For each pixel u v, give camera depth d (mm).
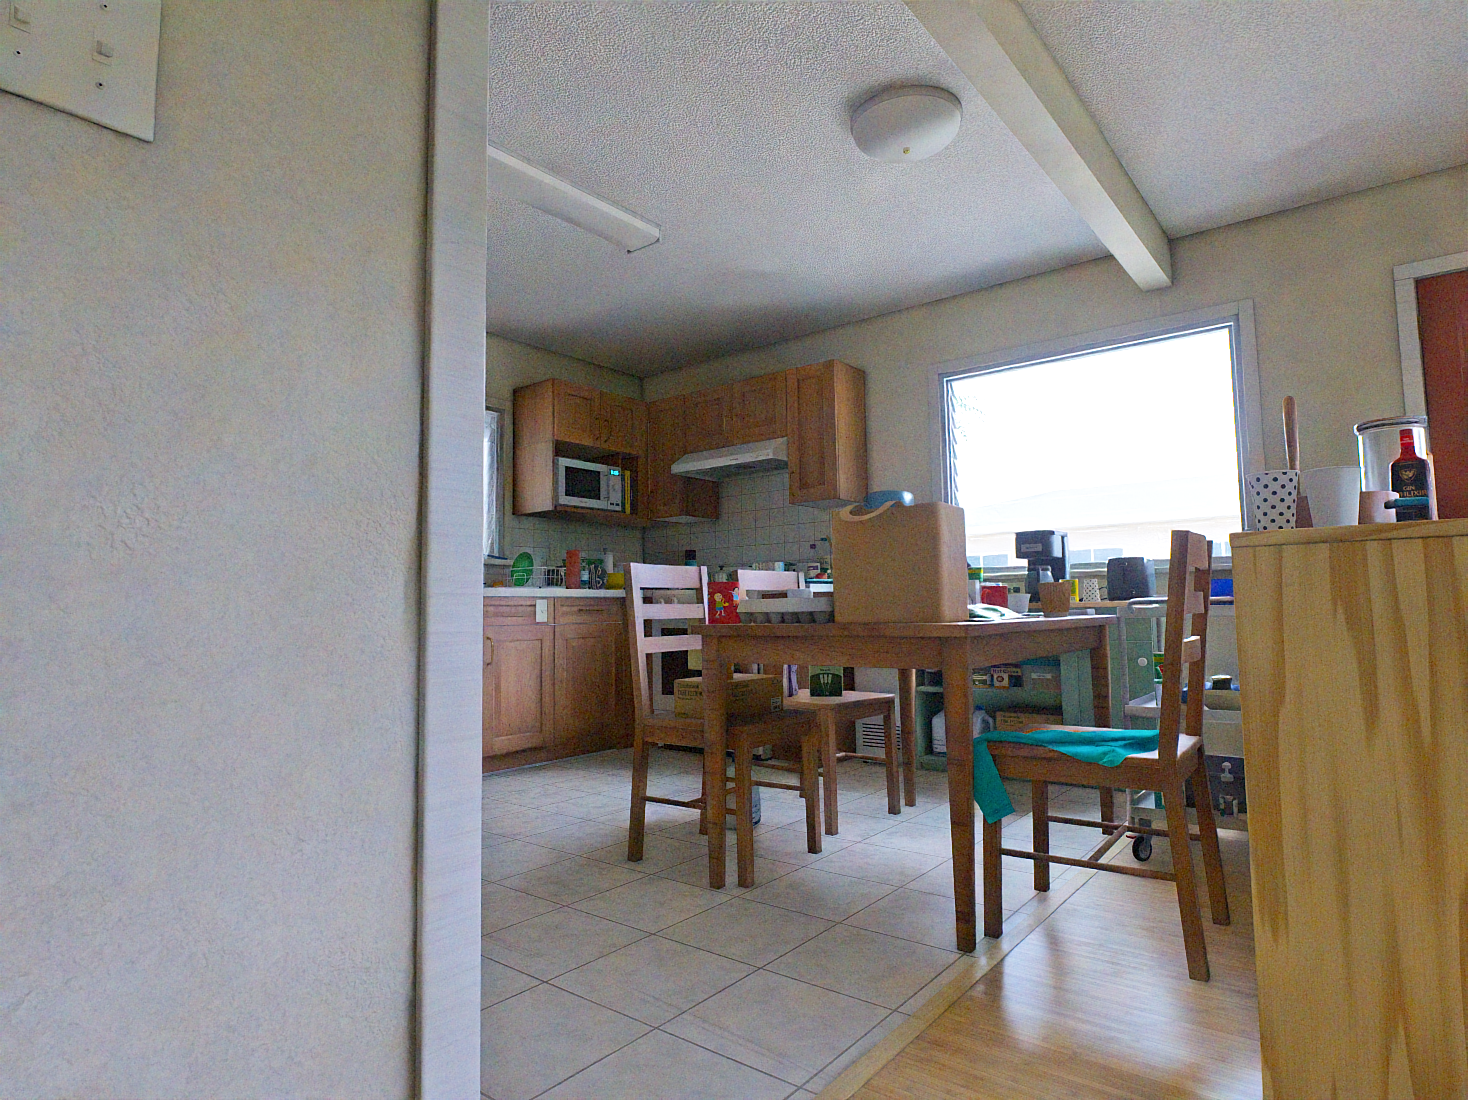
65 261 569
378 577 733
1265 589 1280
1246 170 3166
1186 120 2832
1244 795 2525
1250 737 1282
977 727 3930
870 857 2632
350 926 693
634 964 1859
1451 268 3125
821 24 2343
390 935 720
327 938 678
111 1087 559
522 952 1933
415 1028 732
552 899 2290
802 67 2529
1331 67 2553
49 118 566
